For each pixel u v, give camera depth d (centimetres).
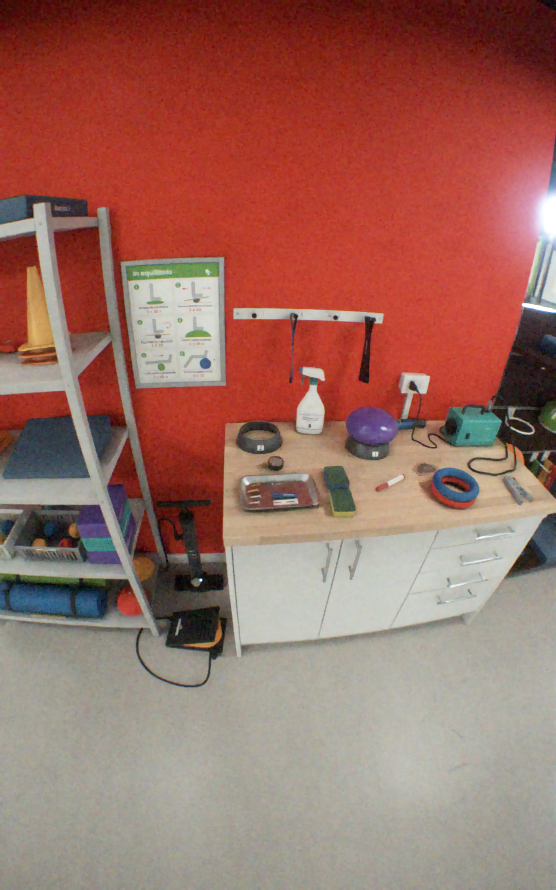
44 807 82.0
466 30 69.1
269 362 136.5
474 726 120.7
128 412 134.8
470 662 147.4
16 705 114.1
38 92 69.6
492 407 162.3
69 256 103.7
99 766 101.6
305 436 141.9
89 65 68.5
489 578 139.6
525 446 180.4
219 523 181.2
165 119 84.1
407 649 155.5
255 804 97.5
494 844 76.6
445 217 110.5
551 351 134.0
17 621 149.0
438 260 119.7
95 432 123.7
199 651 151.7
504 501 113.1
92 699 124.9
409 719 126.5
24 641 140.9
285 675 144.6
